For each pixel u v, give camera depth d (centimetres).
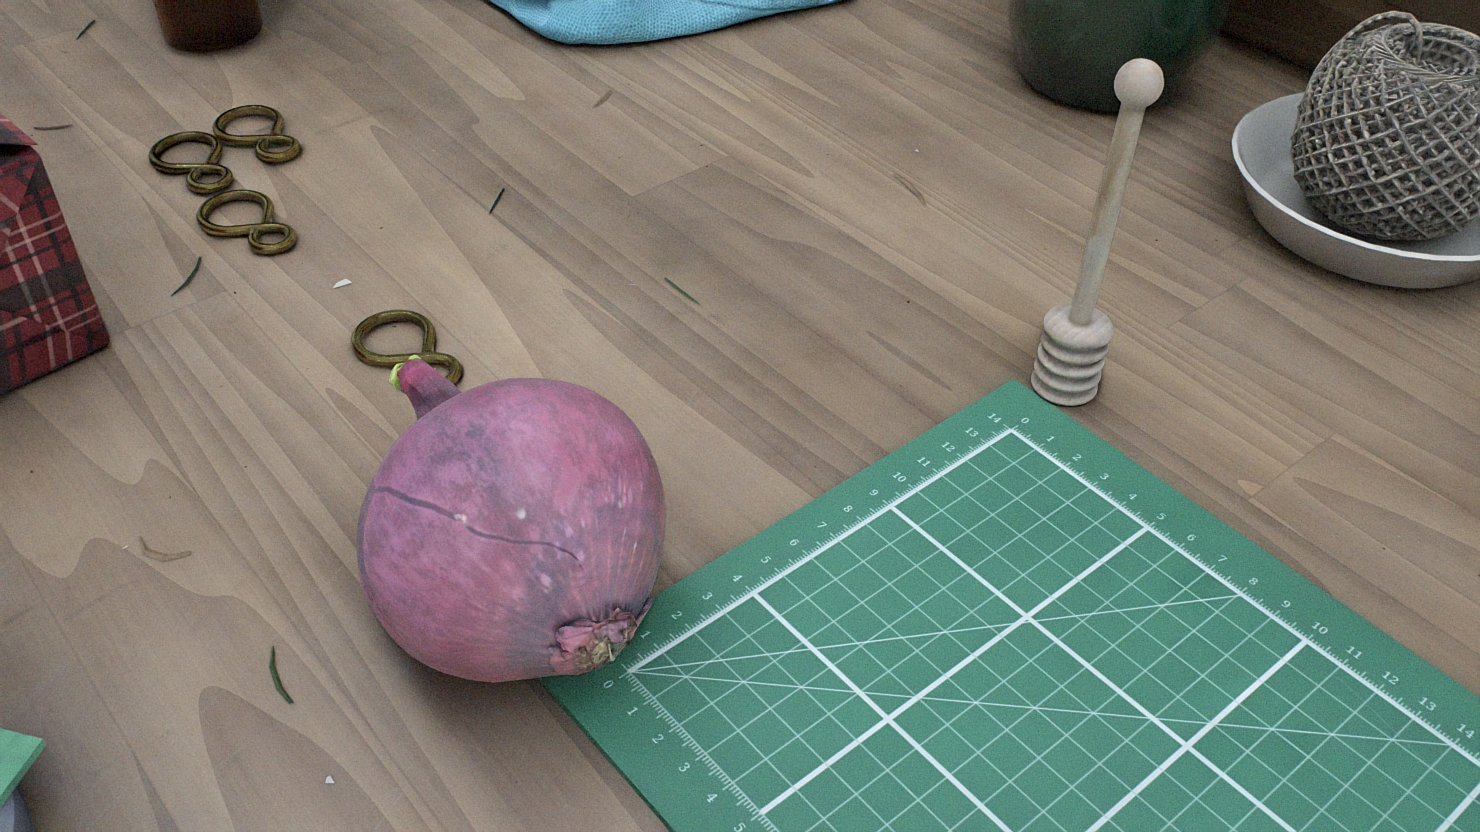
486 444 29.1
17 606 34.5
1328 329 44.2
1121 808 30.6
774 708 32.4
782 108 53.8
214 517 36.9
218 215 47.4
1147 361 42.8
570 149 51.2
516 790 30.9
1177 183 50.4
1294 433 40.4
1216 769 31.5
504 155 50.8
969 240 47.4
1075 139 52.6
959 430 39.8
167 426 39.5
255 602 34.8
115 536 36.3
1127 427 40.5
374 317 42.8
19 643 33.7
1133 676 33.4
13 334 39.4
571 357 42.2
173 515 36.9
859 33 58.7
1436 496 38.6
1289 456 39.7
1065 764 31.5
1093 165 51.2
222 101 53.2
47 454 38.6
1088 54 51.4
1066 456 39.1
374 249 46.2
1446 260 43.4
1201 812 30.6
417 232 47.0
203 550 36.0
